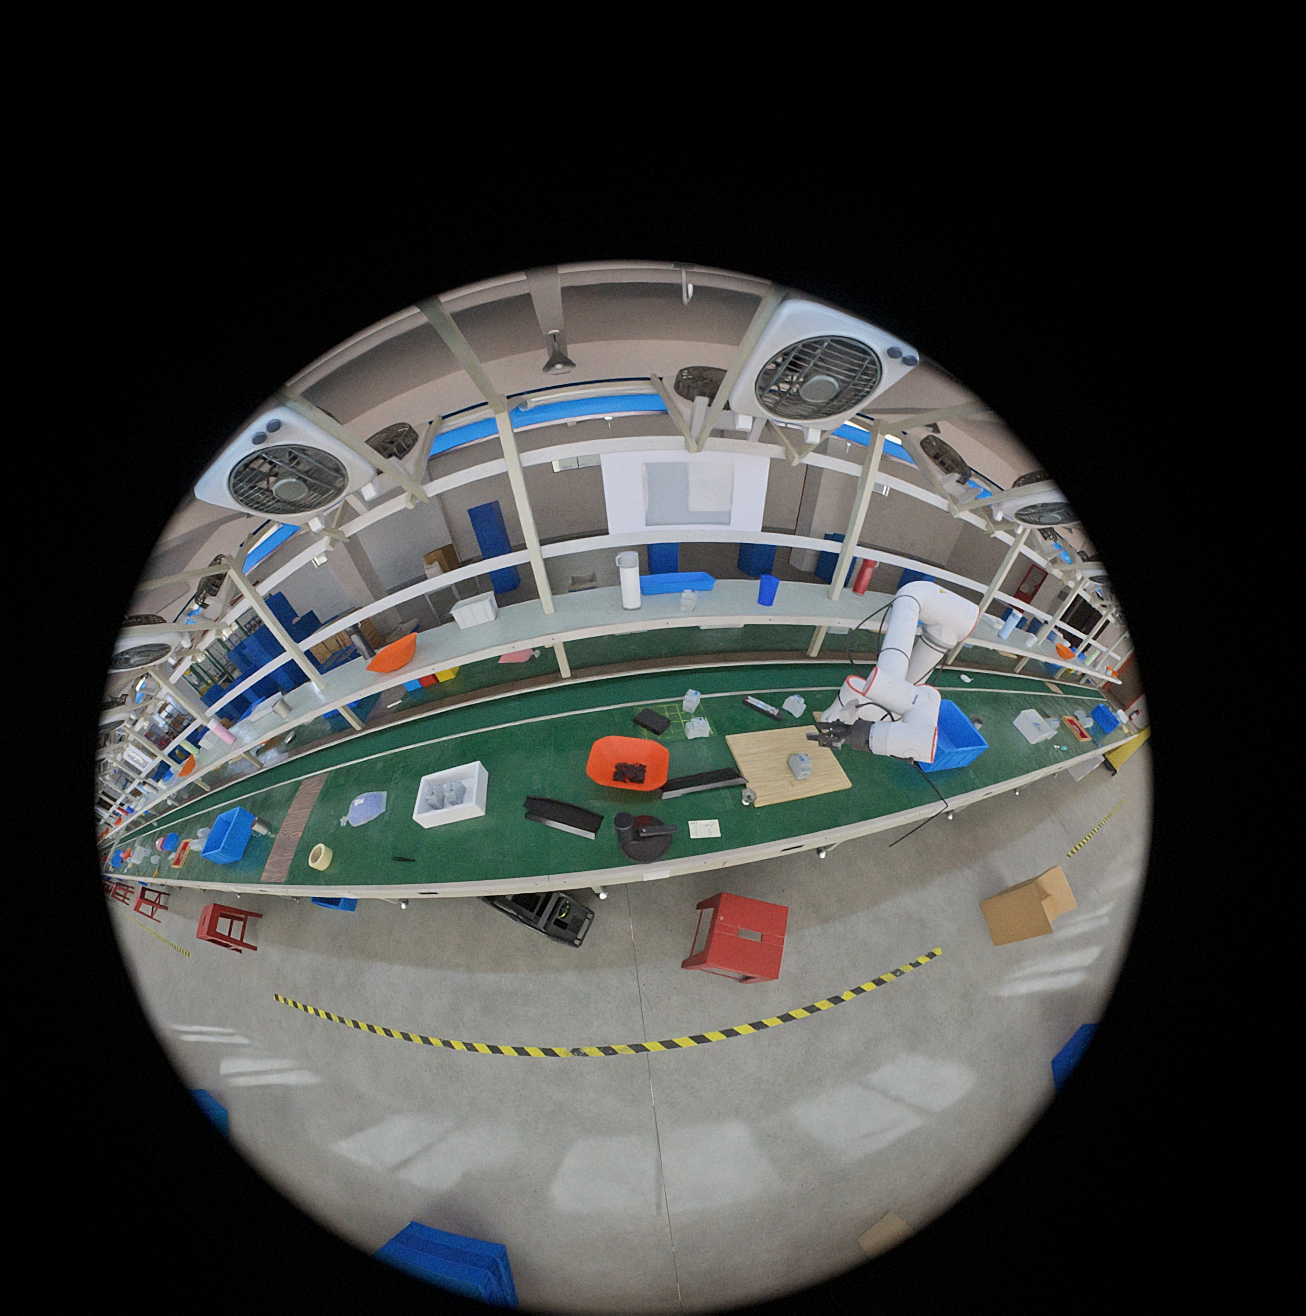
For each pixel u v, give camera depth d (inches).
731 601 39.34
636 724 43.55
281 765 51.76
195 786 59.18
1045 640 43.30
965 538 216.15
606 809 36.10
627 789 37.47
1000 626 40.20
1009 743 35.62
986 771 32.87
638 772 38.33
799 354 7.55
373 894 36.21
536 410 27.24
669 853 32.25
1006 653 57.24
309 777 46.82
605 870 31.73
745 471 25.69
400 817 38.20
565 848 33.64
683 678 49.54
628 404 27.99
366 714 56.39
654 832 31.45
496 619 42.88
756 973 33.11
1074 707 41.14
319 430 7.79
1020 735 36.50
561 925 52.32
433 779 38.68
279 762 52.11
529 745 43.49
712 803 35.26
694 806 35.26
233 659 139.20
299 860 35.06
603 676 51.05
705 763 38.73
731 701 45.32
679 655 53.91
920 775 34.21
